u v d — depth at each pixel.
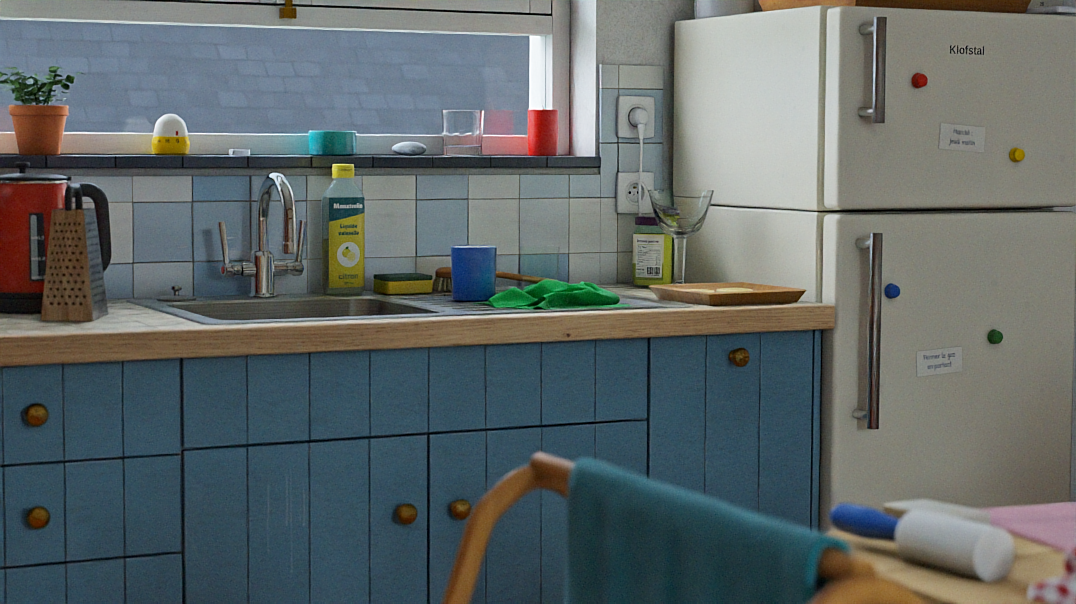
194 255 3.491
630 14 3.854
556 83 3.916
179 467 2.919
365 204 3.627
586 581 1.772
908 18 3.405
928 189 3.450
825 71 3.413
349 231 3.501
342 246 3.497
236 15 3.616
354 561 3.054
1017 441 3.580
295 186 3.564
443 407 3.102
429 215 3.685
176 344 2.861
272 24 3.648
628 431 3.253
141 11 3.538
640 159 3.839
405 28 3.765
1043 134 3.554
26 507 2.824
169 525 2.919
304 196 3.573
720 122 3.712
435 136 3.809
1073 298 3.614
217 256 3.510
